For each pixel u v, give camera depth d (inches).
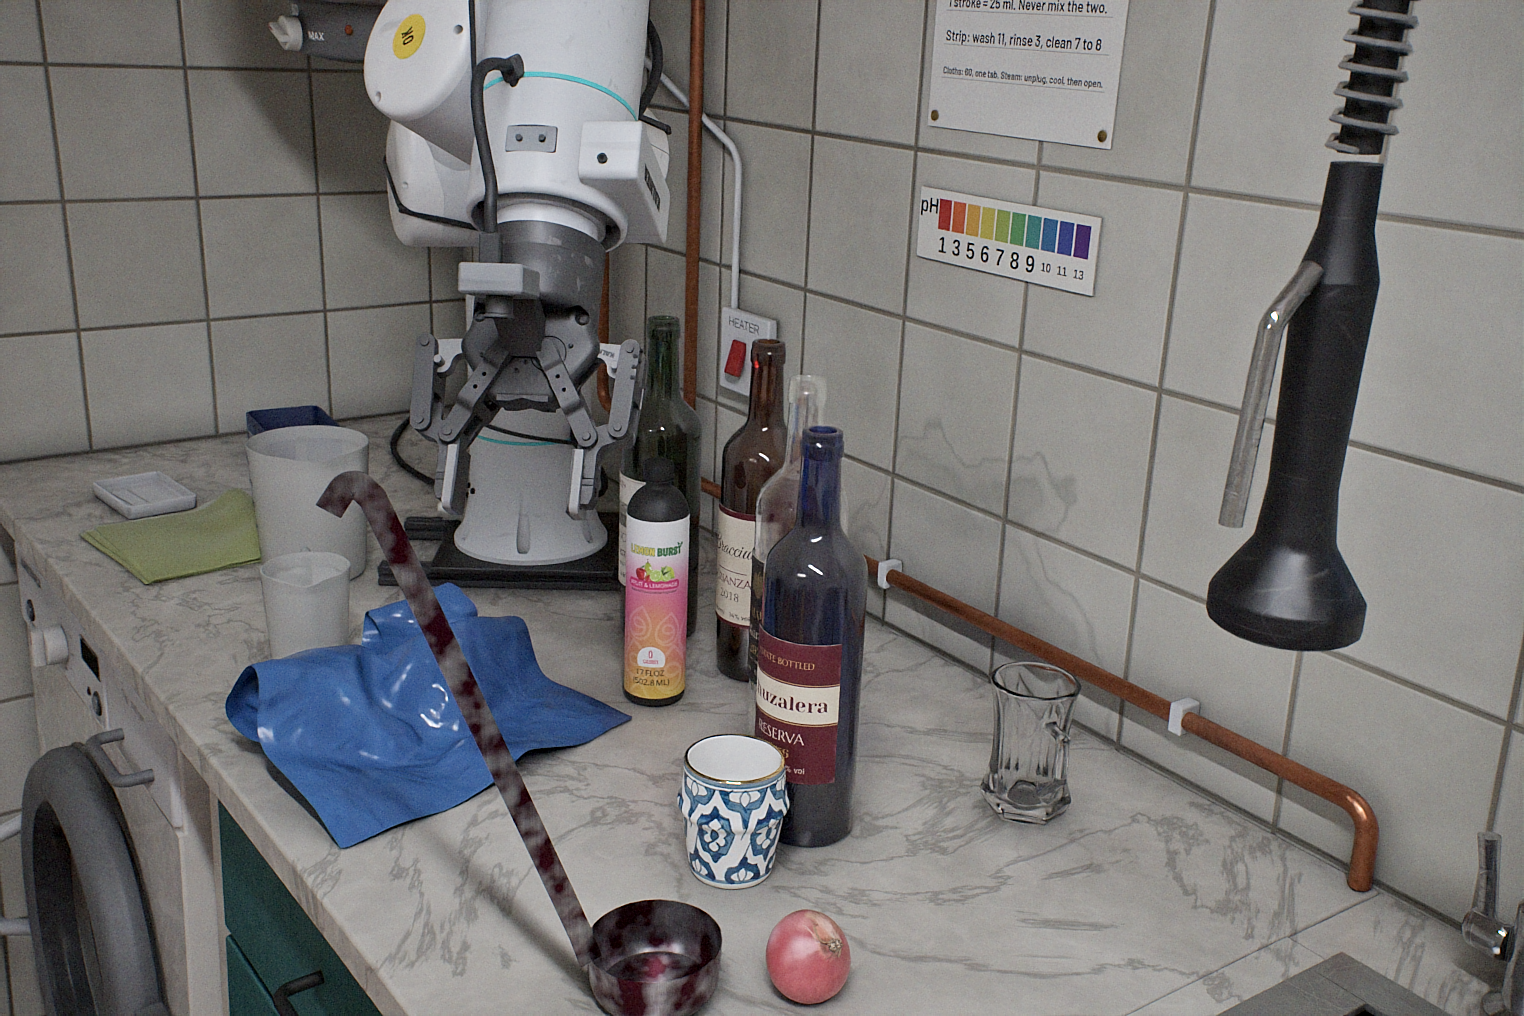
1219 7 43.71
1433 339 40.09
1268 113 42.92
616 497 73.15
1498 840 38.25
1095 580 50.60
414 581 31.77
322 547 60.45
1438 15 38.85
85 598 59.50
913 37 53.70
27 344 73.73
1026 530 52.80
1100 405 49.27
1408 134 39.85
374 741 47.46
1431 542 40.98
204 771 48.74
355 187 80.73
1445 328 39.80
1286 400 26.43
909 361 56.36
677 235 67.58
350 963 39.86
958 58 52.01
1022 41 49.62
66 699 70.39
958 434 54.82
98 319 75.21
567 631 58.00
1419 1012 38.53
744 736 43.25
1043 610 52.74
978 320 53.14
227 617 58.20
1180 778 49.04
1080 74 47.91
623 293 72.05
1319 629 26.55
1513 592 39.47
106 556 63.65
